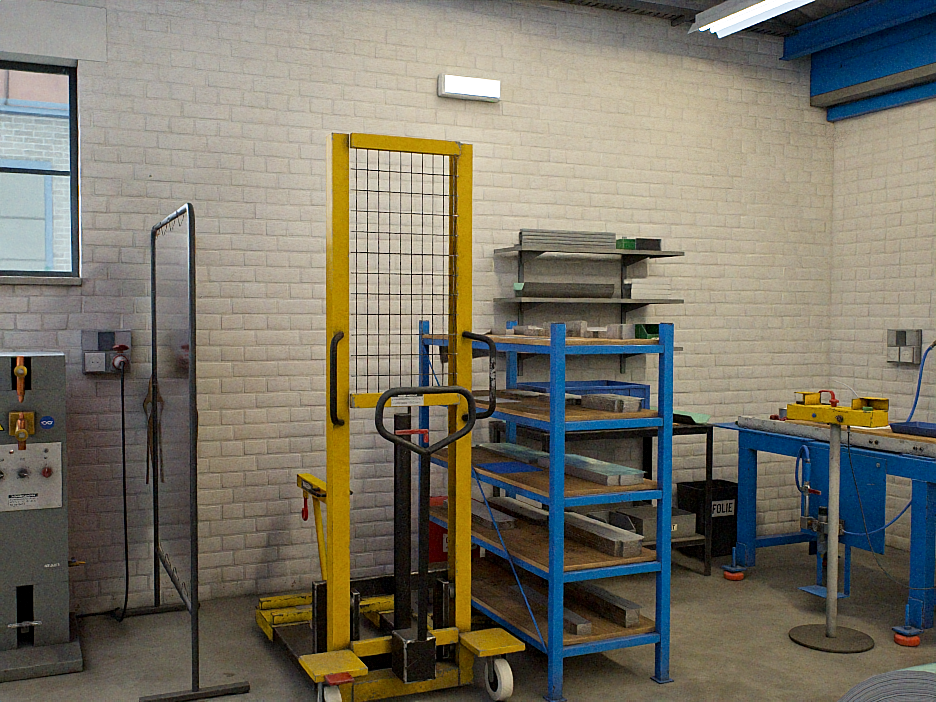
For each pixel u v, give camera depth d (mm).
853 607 4592
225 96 4609
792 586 4946
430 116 5040
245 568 4742
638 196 5588
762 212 5960
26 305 4292
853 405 3961
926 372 5561
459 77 5015
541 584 4182
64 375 3858
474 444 5222
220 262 4634
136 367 4497
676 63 5653
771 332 6026
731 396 5919
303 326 4810
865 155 5946
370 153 4914
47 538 3857
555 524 3424
